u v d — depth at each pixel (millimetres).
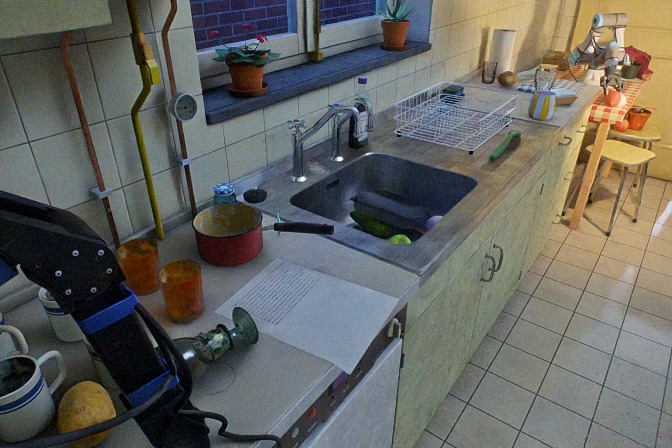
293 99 1410
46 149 889
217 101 1250
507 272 1943
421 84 2057
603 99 2597
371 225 1427
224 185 1193
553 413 1777
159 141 1082
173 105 1018
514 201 1644
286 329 874
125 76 970
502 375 1933
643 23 3216
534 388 1877
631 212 3105
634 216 2977
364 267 1042
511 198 1593
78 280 414
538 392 1860
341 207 1561
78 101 880
